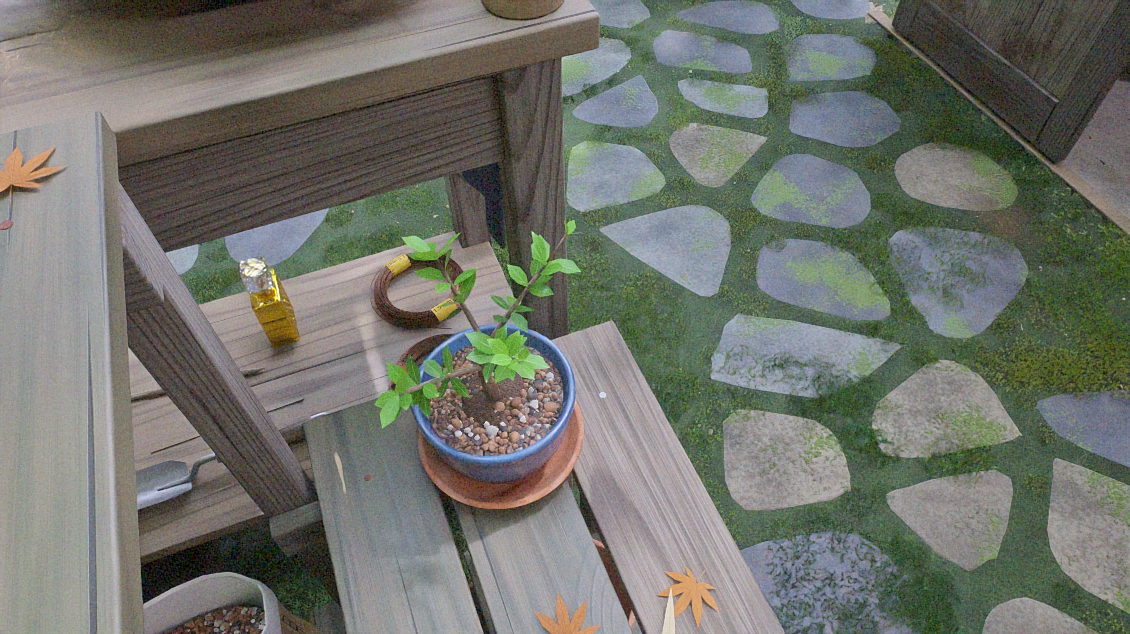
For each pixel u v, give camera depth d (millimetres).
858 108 1603
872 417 1157
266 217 568
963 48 1591
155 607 668
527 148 592
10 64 483
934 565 1021
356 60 478
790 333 1256
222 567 1038
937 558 1026
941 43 1641
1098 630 967
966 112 1589
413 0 519
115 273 331
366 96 485
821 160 1508
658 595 550
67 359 294
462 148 588
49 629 233
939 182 1464
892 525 1056
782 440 1137
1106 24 1294
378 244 1393
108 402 282
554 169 620
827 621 979
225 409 497
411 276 1061
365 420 644
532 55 508
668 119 1589
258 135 516
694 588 550
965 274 1323
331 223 1434
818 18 1811
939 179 1469
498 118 580
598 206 1444
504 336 481
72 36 500
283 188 555
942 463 1108
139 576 257
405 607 550
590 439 629
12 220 341
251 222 567
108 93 463
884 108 1601
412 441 631
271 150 528
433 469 591
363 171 570
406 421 643
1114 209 1405
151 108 453
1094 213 1407
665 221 1416
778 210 1427
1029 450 1120
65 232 336
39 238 334
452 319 1014
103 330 302
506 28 496
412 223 1429
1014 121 1528
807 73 1680
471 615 545
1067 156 1504
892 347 1234
